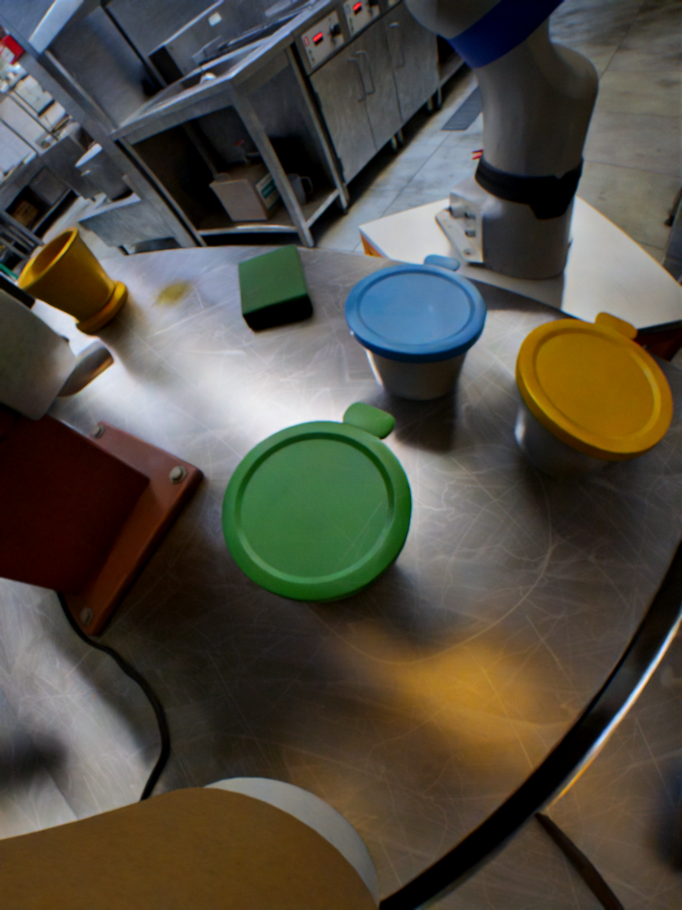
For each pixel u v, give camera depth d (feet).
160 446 1.097
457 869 0.539
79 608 1.158
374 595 0.706
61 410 1.469
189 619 0.971
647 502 0.337
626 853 0.290
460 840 0.525
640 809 0.295
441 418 0.625
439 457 0.631
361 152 2.311
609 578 0.401
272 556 0.545
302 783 0.747
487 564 0.568
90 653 1.173
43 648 1.323
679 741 0.265
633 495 0.358
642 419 0.243
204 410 1.013
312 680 0.767
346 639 0.733
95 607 1.115
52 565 1.029
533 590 0.506
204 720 0.912
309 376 0.823
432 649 0.624
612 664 0.387
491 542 0.563
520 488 0.524
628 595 0.372
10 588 1.508
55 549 1.000
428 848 0.559
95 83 1.757
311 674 0.770
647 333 0.438
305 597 0.503
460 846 1.207
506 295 0.484
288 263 0.794
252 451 0.573
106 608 1.095
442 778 0.574
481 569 0.575
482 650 0.562
